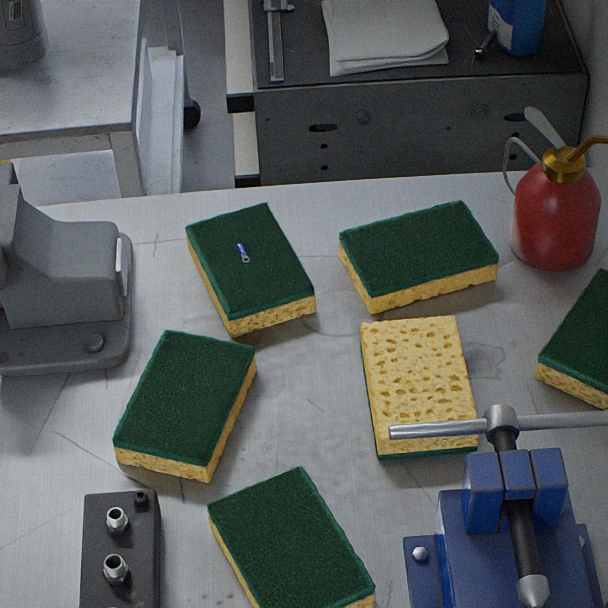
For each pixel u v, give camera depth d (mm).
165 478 1010
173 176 2244
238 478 1006
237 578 951
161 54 2453
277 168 1533
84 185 2070
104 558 932
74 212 1206
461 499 886
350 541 966
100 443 1035
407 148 1516
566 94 1452
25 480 1016
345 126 1482
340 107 1457
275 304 1081
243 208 1148
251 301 1078
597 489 982
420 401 1001
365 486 995
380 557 956
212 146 2604
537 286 1115
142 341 1099
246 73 1497
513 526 836
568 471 994
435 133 1497
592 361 1019
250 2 1549
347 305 1112
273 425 1036
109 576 913
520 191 1092
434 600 920
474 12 1509
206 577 953
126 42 1630
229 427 1026
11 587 957
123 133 1540
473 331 1087
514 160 1539
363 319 1101
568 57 1445
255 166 1594
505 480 835
